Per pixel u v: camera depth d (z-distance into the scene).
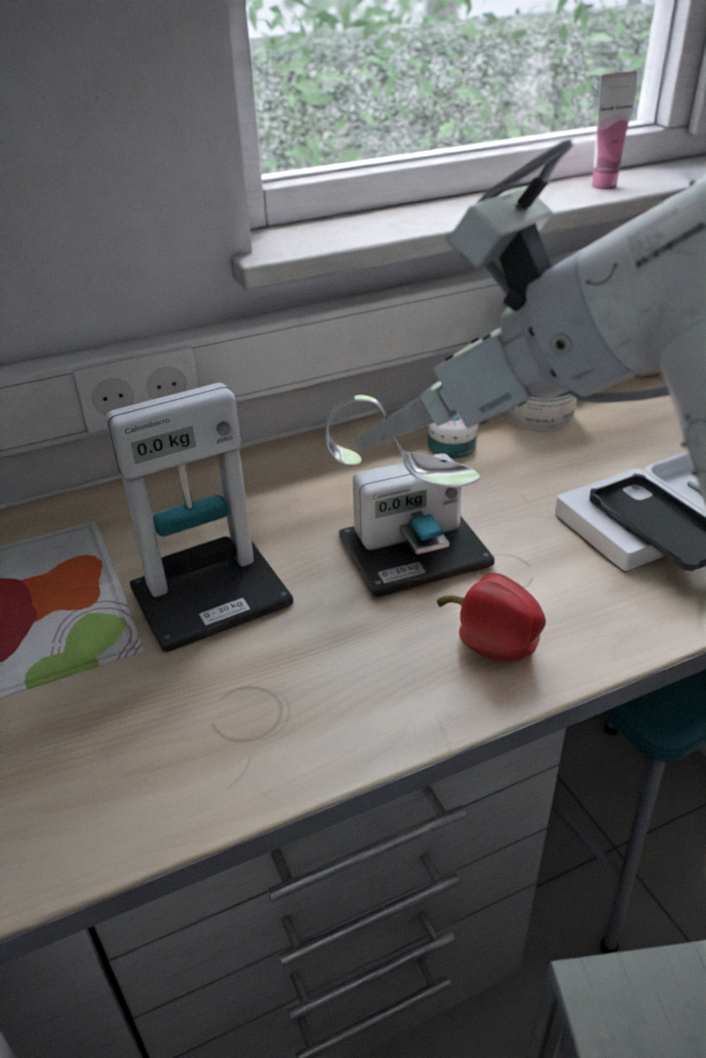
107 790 0.724
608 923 1.334
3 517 1.061
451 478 0.619
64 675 0.834
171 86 0.903
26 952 0.640
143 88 0.893
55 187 0.908
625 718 1.136
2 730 0.781
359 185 1.142
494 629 0.795
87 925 0.654
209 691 0.812
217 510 0.882
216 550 0.912
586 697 0.793
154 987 0.812
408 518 0.943
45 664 0.847
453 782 0.840
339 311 1.090
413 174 1.166
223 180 0.979
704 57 1.250
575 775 1.641
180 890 0.744
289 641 0.865
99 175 0.920
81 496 1.095
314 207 1.132
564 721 0.793
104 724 0.783
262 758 0.746
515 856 0.989
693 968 0.643
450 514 0.961
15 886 0.654
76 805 0.712
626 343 0.453
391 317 1.128
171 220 0.979
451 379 0.521
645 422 1.204
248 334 1.053
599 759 1.670
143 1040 0.858
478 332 1.203
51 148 0.887
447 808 0.863
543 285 0.476
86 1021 0.784
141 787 0.725
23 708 0.802
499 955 1.132
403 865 0.889
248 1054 0.976
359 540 0.973
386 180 1.154
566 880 1.466
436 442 1.136
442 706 0.788
